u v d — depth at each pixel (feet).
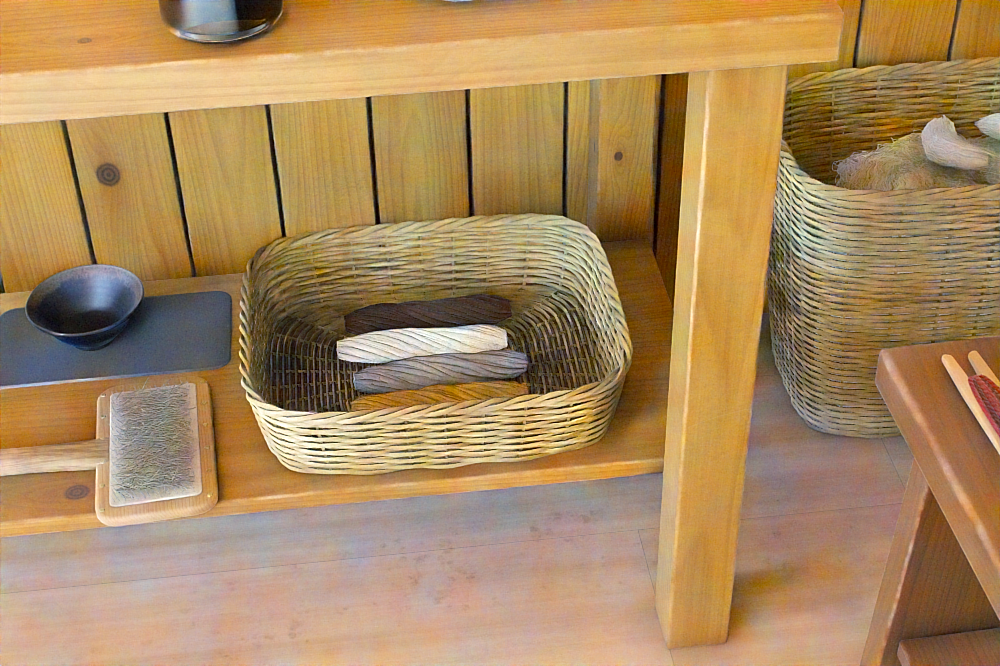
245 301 5.233
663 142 6.072
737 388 4.543
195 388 5.259
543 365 5.394
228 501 4.900
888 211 5.308
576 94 5.892
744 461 4.730
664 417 5.169
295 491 4.925
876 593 5.416
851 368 5.801
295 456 4.930
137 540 5.683
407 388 5.194
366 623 5.352
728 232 4.193
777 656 5.205
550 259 5.664
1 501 4.914
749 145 4.030
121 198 5.932
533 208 6.186
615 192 5.853
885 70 5.926
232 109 5.756
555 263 5.675
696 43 3.727
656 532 5.666
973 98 6.057
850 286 5.525
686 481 4.751
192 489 4.873
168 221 6.020
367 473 4.965
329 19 3.749
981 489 3.801
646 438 5.090
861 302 5.578
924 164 5.715
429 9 3.780
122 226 6.008
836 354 5.767
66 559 5.615
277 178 6.094
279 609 5.409
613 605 5.395
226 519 5.759
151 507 4.825
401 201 6.091
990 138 5.866
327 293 5.658
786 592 5.427
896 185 5.669
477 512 5.763
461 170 6.037
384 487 4.941
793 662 5.184
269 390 5.280
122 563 5.594
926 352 4.218
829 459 5.952
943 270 5.484
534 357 5.409
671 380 4.719
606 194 5.854
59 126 5.713
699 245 4.209
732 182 4.095
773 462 5.945
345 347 5.322
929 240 5.395
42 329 5.299
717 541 4.931
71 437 5.146
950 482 3.840
